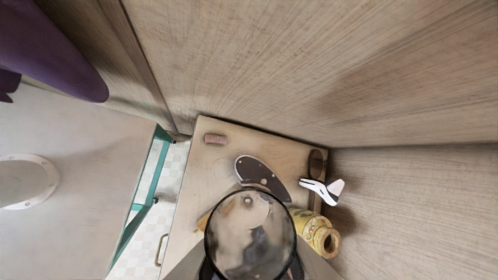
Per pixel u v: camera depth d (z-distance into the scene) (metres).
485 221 0.279
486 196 0.283
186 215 0.426
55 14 0.178
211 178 0.454
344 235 0.494
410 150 0.394
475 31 0.113
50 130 0.392
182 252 0.418
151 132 0.470
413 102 0.213
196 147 0.444
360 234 0.454
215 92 0.304
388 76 0.174
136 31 0.180
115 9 0.150
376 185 0.445
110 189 0.428
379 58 0.152
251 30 0.149
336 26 0.129
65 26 0.195
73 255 0.396
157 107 0.504
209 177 0.452
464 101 0.191
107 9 0.152
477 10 0.101
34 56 0.144
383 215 0.415
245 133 0.498
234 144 0.483
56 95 0.400
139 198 1.042
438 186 0.338
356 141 0.452
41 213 0.379
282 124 0.426
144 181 1.056
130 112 0.677
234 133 0.485
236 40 0.164
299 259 0.091
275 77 0.217
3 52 0.124
